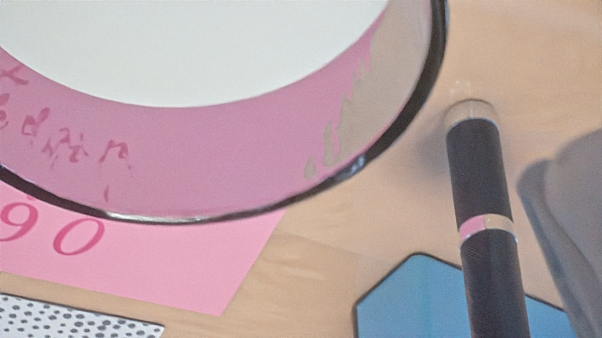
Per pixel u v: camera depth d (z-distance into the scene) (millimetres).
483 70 379
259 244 425
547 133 398
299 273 438
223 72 225
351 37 220
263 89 227
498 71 379
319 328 460
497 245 360
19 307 441
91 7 214
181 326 455
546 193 112
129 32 218
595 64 379
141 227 416
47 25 216
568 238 109
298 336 462
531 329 443
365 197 414
